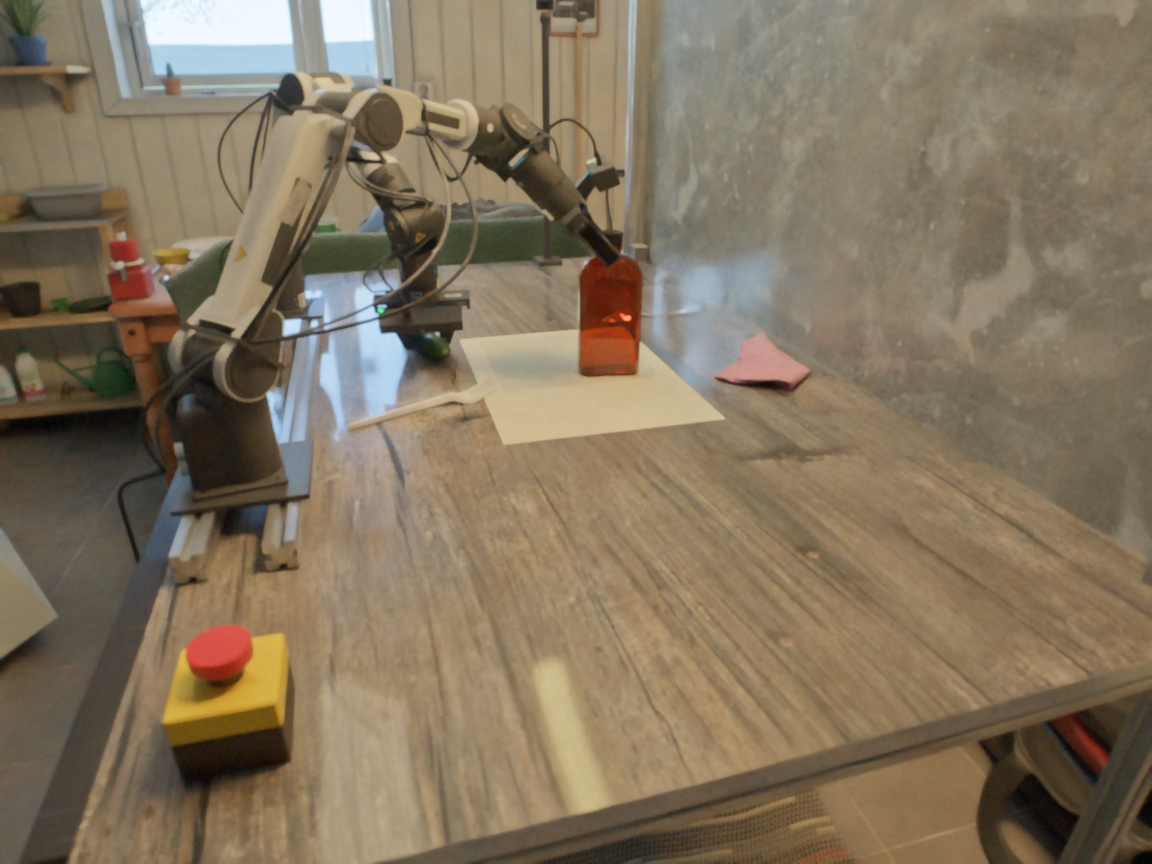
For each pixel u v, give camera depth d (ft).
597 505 2.543
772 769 1.580
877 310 3.353
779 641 1.922
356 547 2.308
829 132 3.530
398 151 9.686
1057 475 2.524
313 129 2.296
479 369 3.733
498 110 3.086
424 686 1.776
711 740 1.630
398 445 2.956
